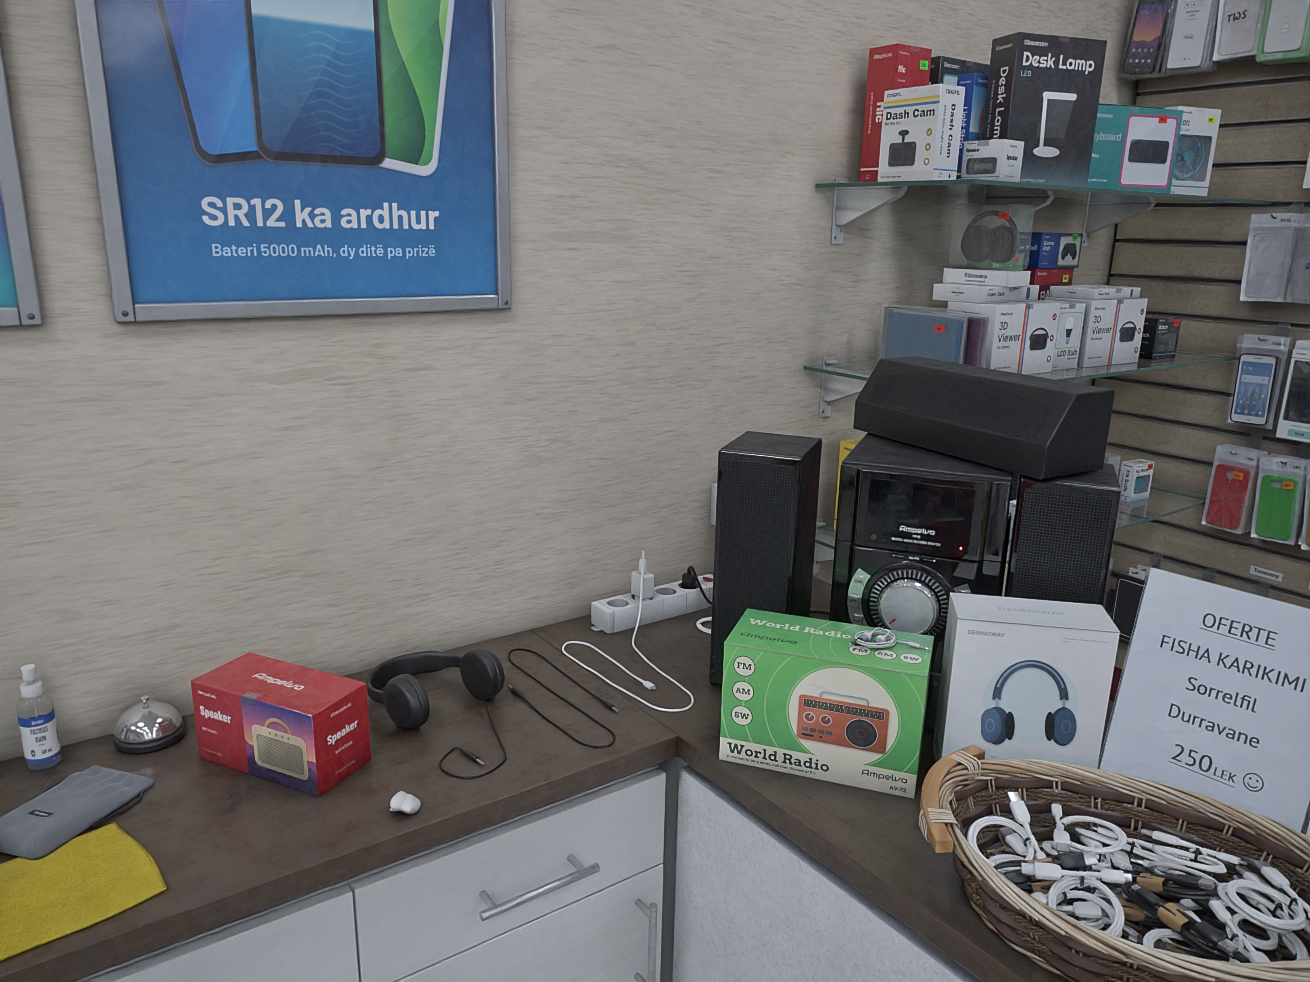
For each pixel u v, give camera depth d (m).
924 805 0.985
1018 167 1.616
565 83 1.468
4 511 1.169
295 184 1.270
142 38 1.134
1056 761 1.188
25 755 1.195
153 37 1.140
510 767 1.231
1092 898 0.939
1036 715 1.177
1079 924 0.845
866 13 1.787
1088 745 1.175
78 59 1.108
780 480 1.336
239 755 1.201
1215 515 2.238
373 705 1.380
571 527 1.667
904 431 1.412
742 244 1.742
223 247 1.237
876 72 1.761
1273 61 2.024
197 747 1.261
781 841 1.200
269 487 1.349
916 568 1.279
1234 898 0.918
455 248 1.420
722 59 1.624
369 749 1.234
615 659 1.544
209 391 1.274
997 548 1.257
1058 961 0.897
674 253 1.660
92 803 1.106
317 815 1.123
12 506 1.173
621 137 1.546
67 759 1.226
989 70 1.745
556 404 1.591
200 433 1.279
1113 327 1.984
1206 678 1.091
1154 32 2.193
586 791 1.297
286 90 1.237
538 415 1.576
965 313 1.673
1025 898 0.873
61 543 1.213
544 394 1.574
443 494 1.509
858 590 1.321
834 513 2.061
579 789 1.235
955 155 1.618
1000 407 1.283
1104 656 1.142
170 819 1.109
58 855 1.038
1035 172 1.748
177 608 1.314
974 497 1.239
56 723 1.212
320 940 1.087
